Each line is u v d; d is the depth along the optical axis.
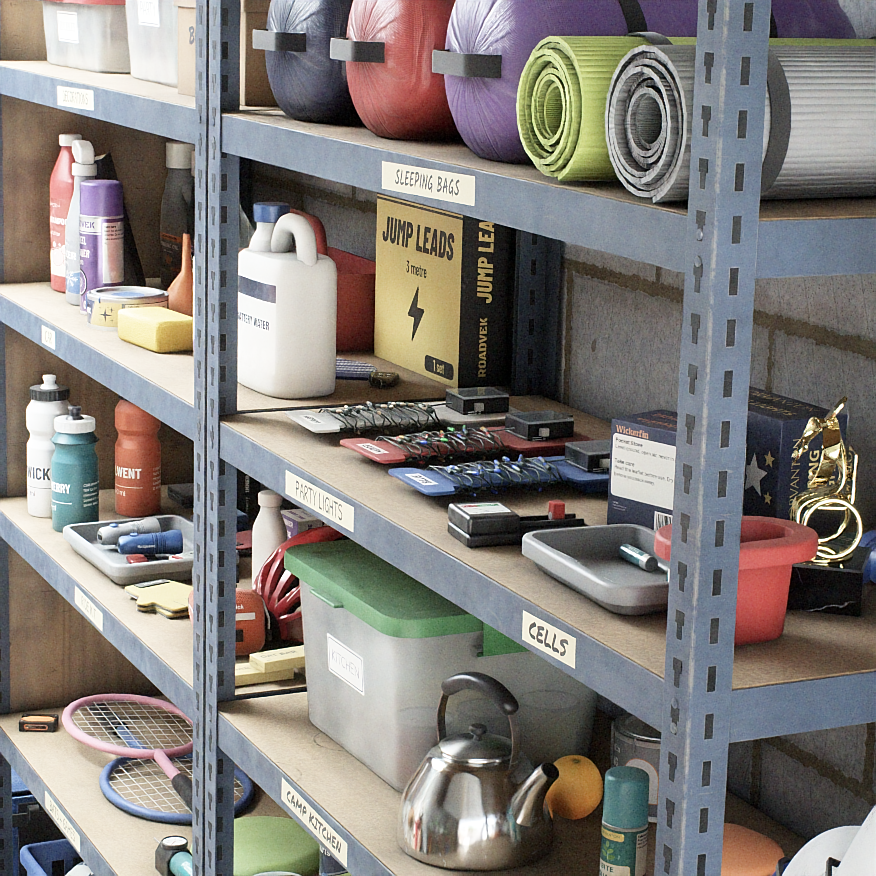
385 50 2.181
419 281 2.935
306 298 2.741
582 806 2.364
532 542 2.003
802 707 1.737
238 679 2.796
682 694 1.695
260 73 2.668
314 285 2.743
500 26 1.964
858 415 2.237
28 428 3.578
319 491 2.350
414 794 2.283
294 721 2.675
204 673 2.737
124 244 3.482
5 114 3.604
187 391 2.796
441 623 2.385
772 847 1.873
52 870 3.961
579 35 1.939
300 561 2.591
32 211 3.655
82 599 3.217
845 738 2.294
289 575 2.956
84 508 3.495
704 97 1.612
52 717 3.745
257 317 2.777
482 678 2.277
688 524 1.670
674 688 1.706
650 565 2.006
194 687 2.770
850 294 2.235
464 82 2.021
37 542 3.446
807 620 1.889
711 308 1.624
